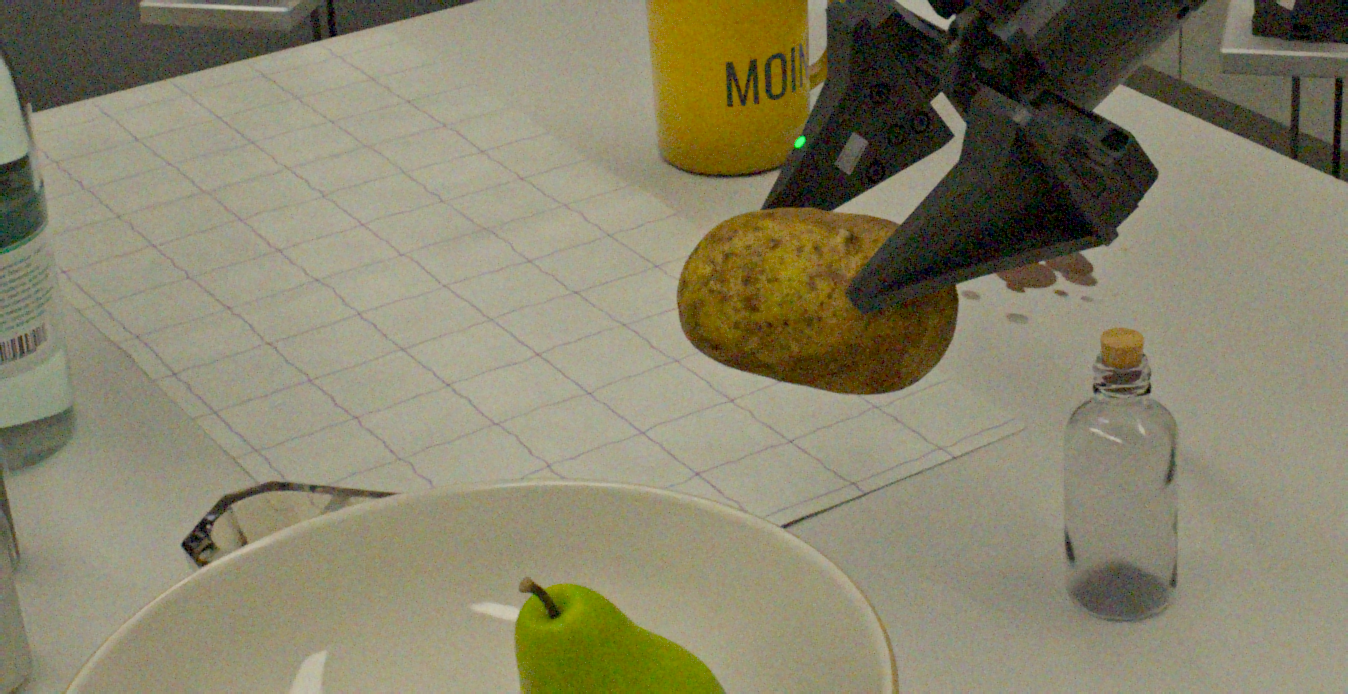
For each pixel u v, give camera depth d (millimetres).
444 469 1008
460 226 1219
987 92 826
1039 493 985
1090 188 823
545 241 1201
